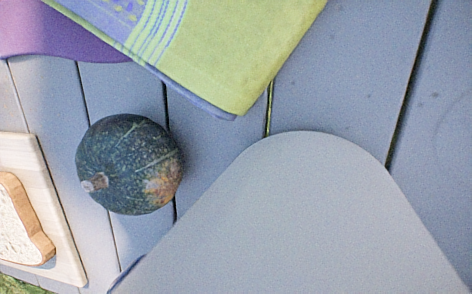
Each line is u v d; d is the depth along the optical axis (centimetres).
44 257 25.9
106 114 19.5
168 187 16.0
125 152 14.4
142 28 13.6
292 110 15.2
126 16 13.6
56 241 26.4
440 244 15.5
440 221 15.0
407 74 12.8
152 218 22.3
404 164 14.4
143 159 14.7
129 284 5.7
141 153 14.7
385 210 7.4
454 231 15.0
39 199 24.5
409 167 14.4
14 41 19.3
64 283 31.5
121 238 24.7
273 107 15.5
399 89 13.1
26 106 21.8
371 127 14.2
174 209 21.5
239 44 12.5
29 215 24.9
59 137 22.0
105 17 13.5
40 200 24.5
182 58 13.3
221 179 10.9
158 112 18.1
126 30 13.6
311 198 7.1
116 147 14.5
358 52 13.1
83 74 18.8
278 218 6.2
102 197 15.9
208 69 13.1
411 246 6.2
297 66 14.2
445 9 11.4
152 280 5.3
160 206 16.9
